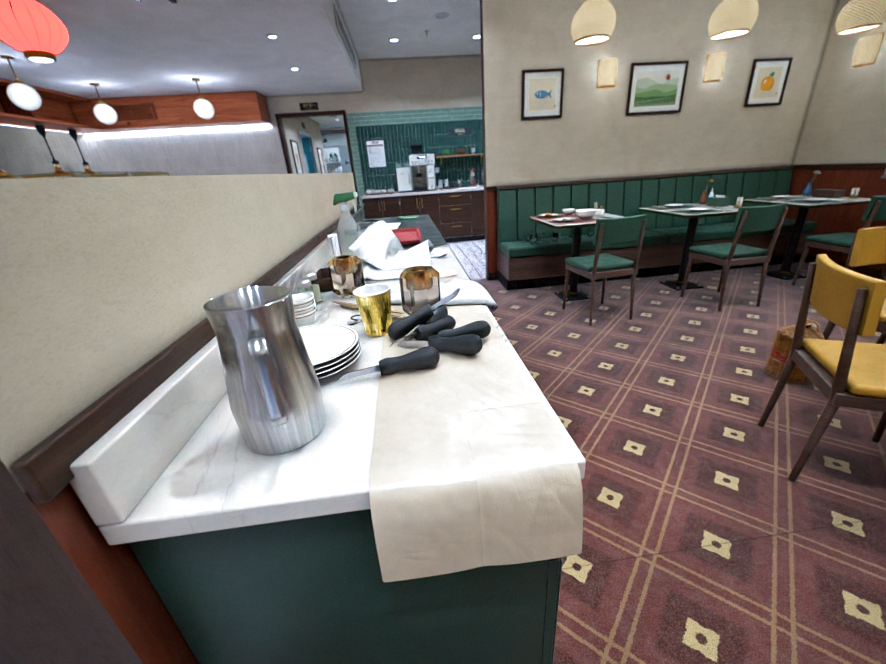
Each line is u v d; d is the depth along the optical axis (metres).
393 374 0.640
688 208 3.414
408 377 0.628
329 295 1.092
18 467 0.317
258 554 0.456
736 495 1.473
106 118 4.928
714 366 2.364
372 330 0.787
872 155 3.600
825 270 1.398
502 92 3.725
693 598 1.143
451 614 0.547
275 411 0.404
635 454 1.709
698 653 1.017
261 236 0.918
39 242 0.364
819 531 1.315
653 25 3.650
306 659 0.549
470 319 0.849
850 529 1.315
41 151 6.156
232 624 0.500
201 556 0.446
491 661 0.608
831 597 1.122
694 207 3.603
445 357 0.686
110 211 0.456
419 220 2.601
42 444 0.339
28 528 0.342
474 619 0.558
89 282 0.416
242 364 0.424
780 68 3.925
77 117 5.678
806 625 1.061
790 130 4.199
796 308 3.123
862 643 1.015
